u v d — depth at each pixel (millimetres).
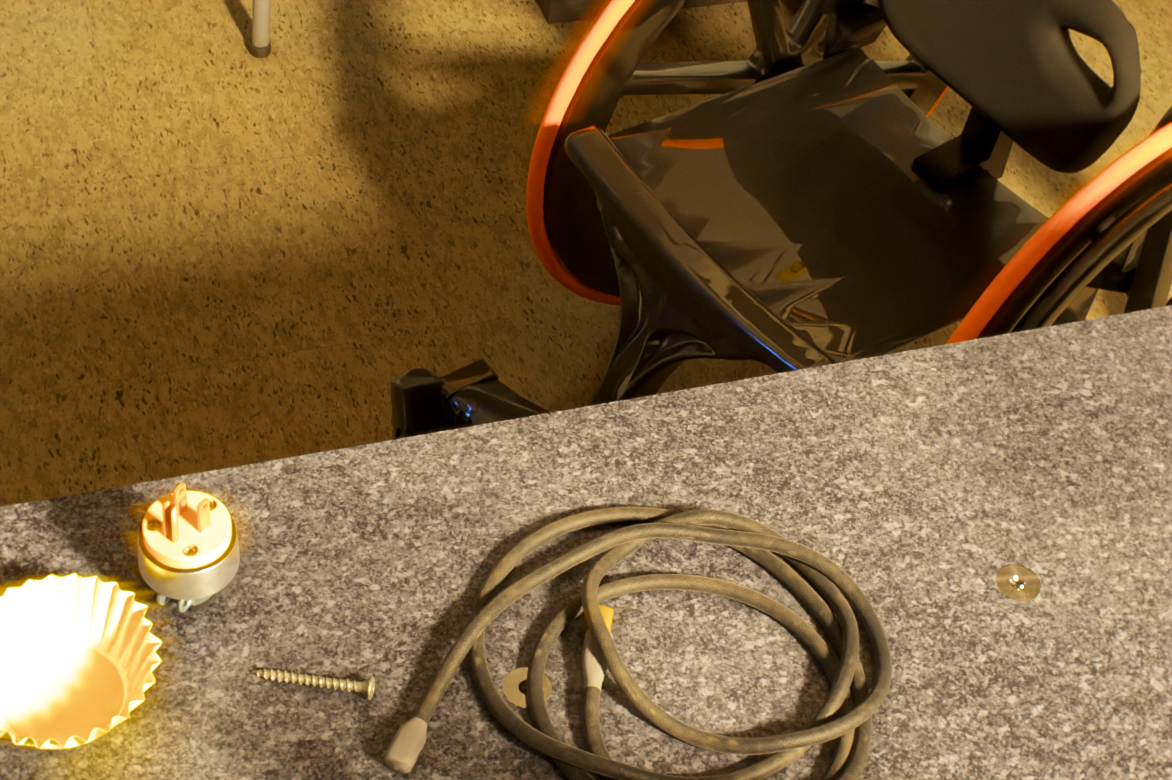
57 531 886
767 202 1832
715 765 839
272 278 2250
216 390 2129
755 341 1677
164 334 2176
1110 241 1593
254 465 923
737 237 1794
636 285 1792
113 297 2206
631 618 886
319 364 2169
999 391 1002
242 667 848
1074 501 957
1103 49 2696
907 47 1891
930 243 1818
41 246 2248
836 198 1849
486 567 897
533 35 2592
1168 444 989
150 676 809
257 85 2472
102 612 840
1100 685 886
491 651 866
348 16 2581
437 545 902
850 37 1989
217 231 2292
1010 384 1006
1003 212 1861
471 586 889
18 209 2284
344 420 2119
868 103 1945
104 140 2377
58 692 830
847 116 1927
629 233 1777
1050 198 2475
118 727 822
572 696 855
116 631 840
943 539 934
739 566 911
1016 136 1813
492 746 834
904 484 954
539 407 1899
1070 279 1592
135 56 2487
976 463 968
